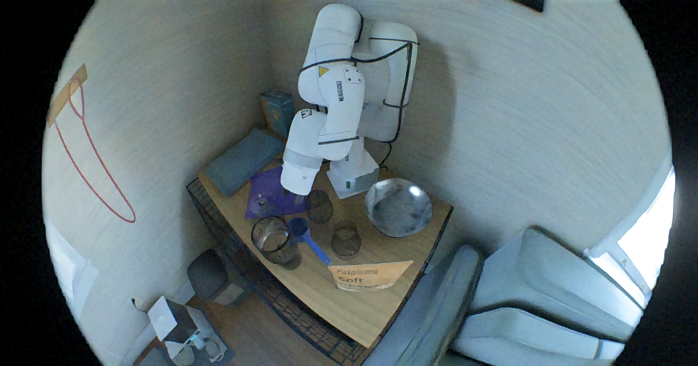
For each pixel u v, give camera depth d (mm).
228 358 598
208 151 703
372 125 428
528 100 312
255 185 608
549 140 319
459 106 442
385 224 546
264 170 685
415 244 507
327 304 394
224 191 576
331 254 484
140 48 241
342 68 282
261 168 675
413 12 350
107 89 187
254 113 832
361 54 512
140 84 313
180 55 401
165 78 395
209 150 705
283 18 560
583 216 306
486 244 647
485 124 423
